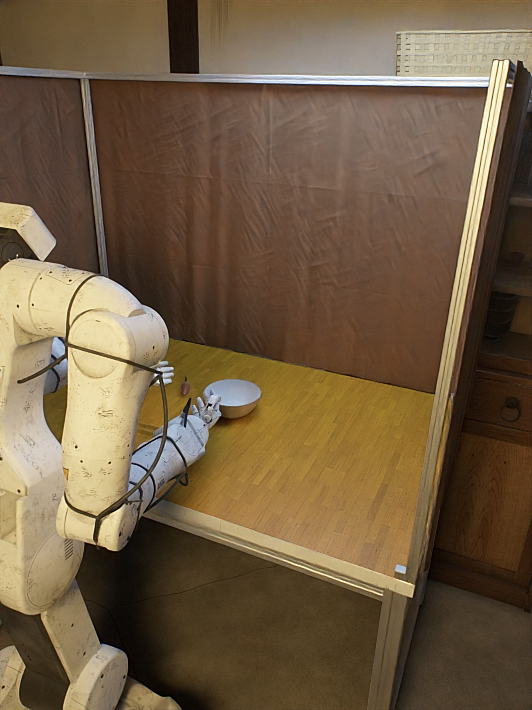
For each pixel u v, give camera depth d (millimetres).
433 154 1491
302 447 1454
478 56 1494
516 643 1884
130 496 809
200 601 2001
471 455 1894
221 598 2014
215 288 1923
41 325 756
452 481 1959
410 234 1589
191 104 1714
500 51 1473
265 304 1875
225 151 1726
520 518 1912
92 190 1948
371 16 1855
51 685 1133
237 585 2069
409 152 1510
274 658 1808
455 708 1680
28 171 1705
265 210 1748
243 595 2029
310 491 1294
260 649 1836
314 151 1616
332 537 1162
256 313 1900
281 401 1669
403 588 1069
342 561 1107
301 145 1622
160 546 2235
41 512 880
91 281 738
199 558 2183
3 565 869
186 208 1858
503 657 1836
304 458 1411
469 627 1934
